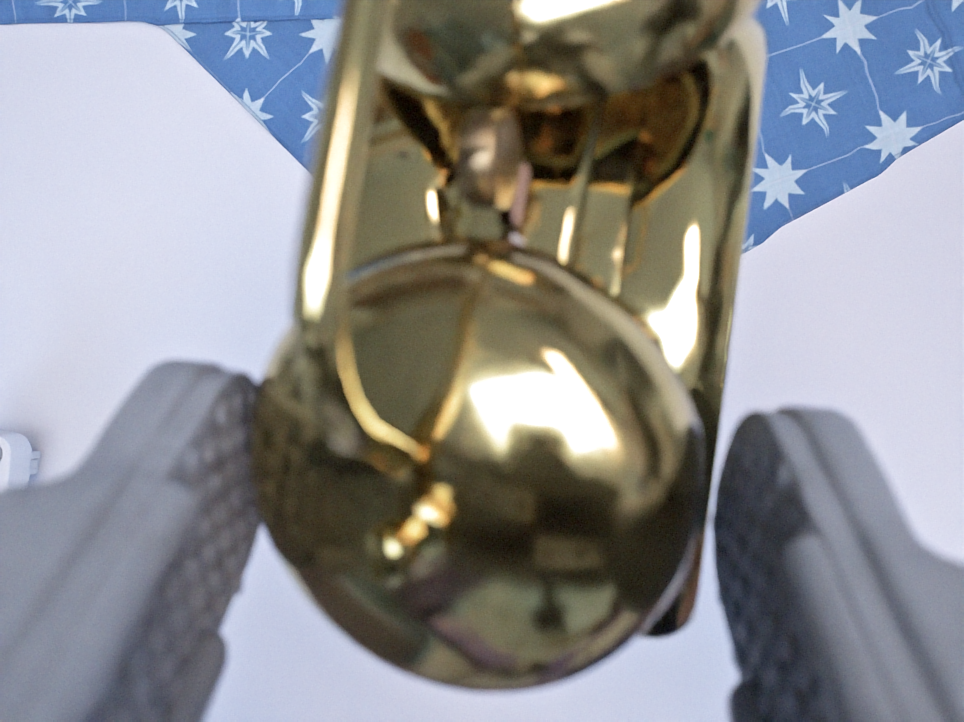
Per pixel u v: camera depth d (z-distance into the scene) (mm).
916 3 374
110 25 394
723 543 92
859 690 54
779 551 75
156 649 69
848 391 368
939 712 52
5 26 397
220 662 80
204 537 80
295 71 386
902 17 374
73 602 57
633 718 365
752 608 80
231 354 383
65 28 395
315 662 373
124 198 389
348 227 51
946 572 62
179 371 83
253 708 373
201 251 386
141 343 385
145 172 389
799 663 69
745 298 373
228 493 87
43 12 393
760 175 373
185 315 385
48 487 67
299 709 372
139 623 60
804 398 369
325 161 50
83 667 54
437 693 370
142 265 387
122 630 58
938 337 368
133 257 387
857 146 372
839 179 372
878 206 372
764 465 80
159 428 75
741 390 371
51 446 384
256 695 373
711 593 366
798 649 69
